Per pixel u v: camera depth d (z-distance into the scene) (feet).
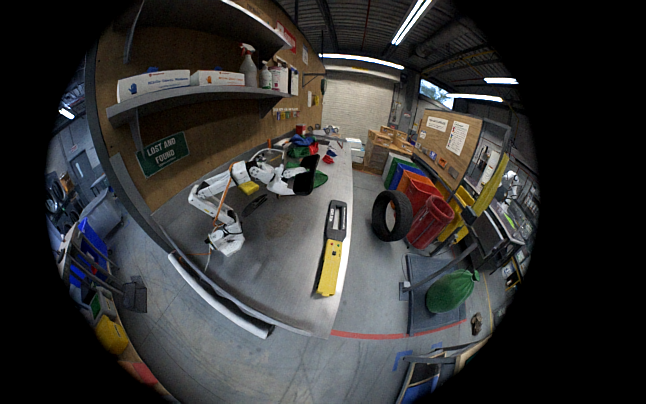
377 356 0.953
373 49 6.328
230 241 1.265
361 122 12.099
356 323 1.975
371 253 3.767
